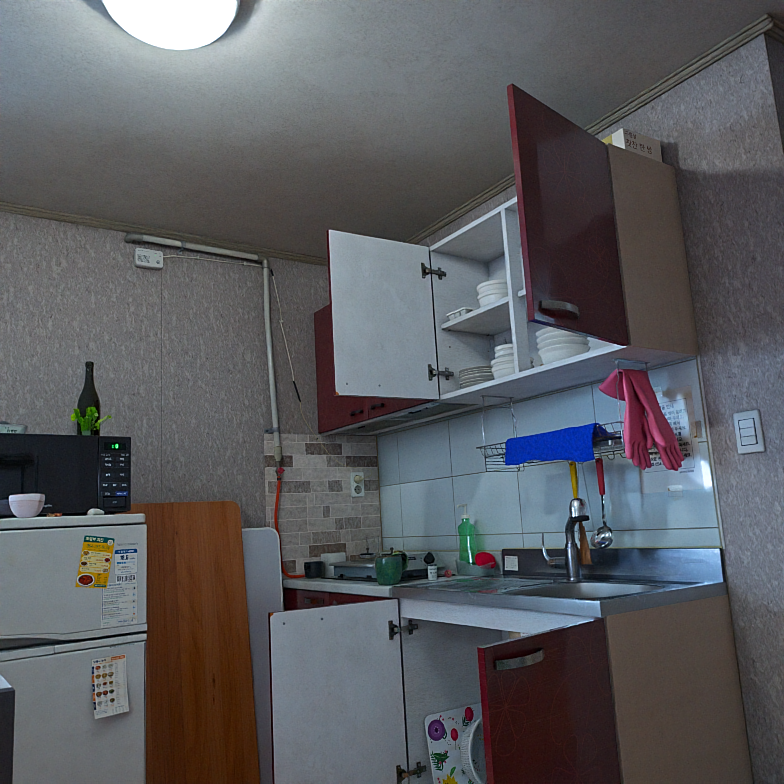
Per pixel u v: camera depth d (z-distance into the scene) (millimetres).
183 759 2629
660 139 2267
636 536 2270
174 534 2866
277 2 1821
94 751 2061
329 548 3328
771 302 1945
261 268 3389
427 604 2323
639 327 1980
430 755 2384
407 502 3329
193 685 2727
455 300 2773
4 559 2007
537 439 2288
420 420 3175
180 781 2601
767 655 1908
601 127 2455
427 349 2653
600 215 1951
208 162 2584
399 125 2416
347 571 2981
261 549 3095
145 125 2330
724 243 2068
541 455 2271
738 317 2022
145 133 2376
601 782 1609
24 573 2031
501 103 2322
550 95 2293
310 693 2252
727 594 2004
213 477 3084
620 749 1675
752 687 1937
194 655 2763
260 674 2957
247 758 2750
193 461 3048
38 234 2863
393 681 2386
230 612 2889
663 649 1818
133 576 2209
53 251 2883
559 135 1861
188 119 2310
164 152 2500
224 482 3107
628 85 2264
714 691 1900
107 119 2285
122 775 2095
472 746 2480
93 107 2217
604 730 1649
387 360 2555
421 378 2616
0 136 2345
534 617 1925
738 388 2011
